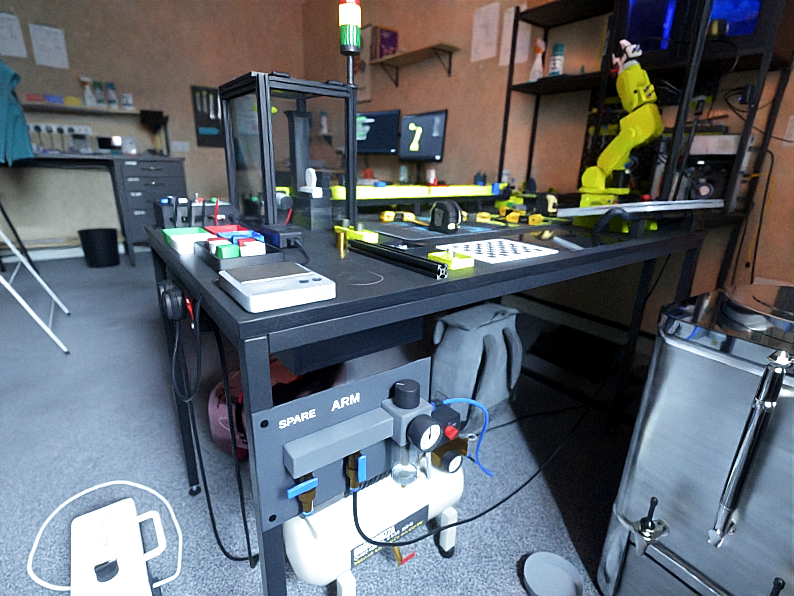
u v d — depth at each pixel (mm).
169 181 3461
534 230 1033
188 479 1125
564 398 1685
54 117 3434
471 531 1059
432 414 939
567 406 1629
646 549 722
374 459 559
